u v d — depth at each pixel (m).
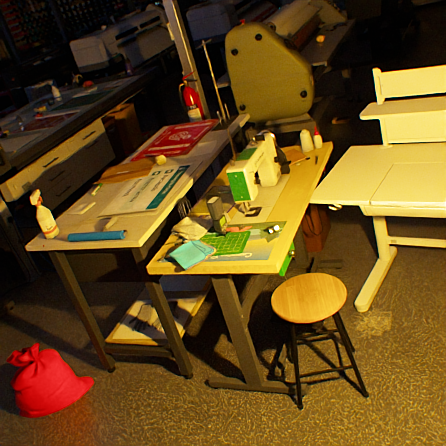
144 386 2.815
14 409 2.937
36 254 4.695
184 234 2.413
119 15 11.479
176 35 4.005
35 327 3.629
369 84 6.443
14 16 12.900
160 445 2.437
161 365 2.926
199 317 3.220
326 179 2.741
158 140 3.556
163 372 2.871
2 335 3.654
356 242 3.476
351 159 2.875
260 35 4.061
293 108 4.291
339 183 2.659
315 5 5.586
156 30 9.334
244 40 4.161
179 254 2.250
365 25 7.306
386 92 2.746
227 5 6.995
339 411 2.333
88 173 5.164
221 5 6.917
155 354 2.775
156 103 6.470
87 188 5.354
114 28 8.239
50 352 2.824
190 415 2.548
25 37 13.024
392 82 2.703
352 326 2.786
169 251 2.352
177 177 2.837
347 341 2.282
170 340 2.658
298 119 4.497
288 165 2.752
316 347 2.721
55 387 2.761
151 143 3.539
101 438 2.573
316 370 2.582
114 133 5.785
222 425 2.441
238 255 2.160
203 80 9.291
